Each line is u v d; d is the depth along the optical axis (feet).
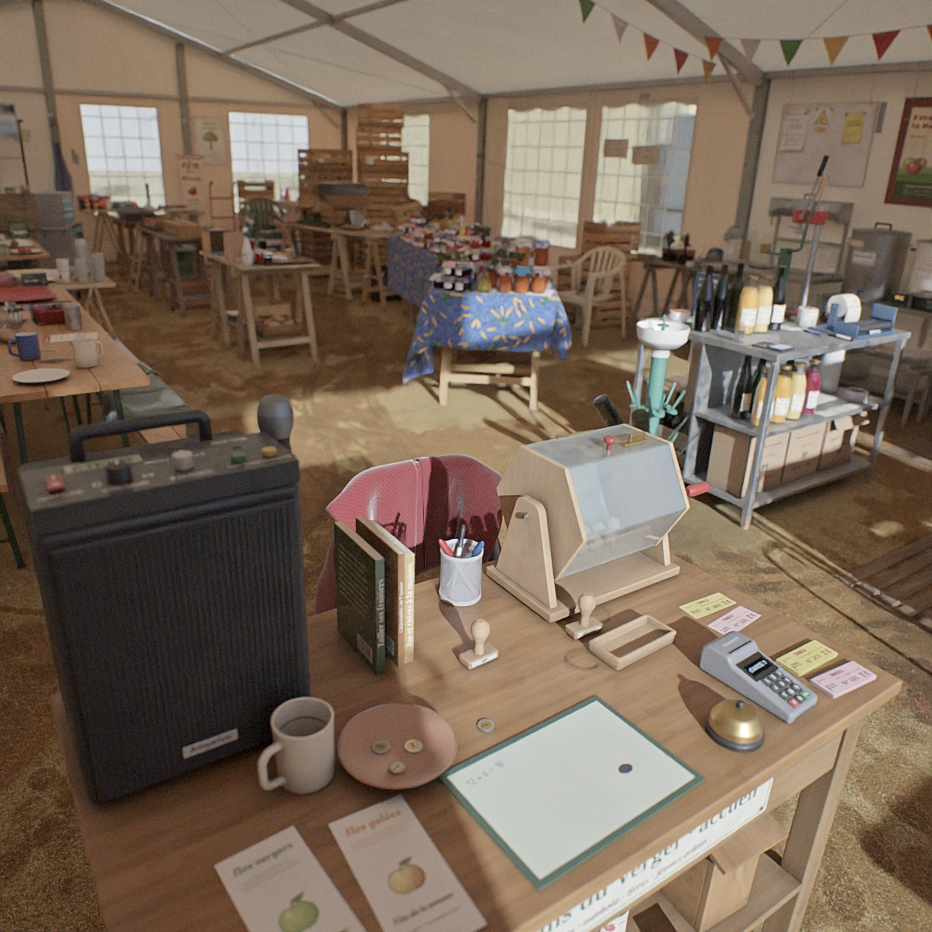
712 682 3.974
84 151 34.050
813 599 9.449
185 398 16.287
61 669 2.788
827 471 12.492
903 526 11.518
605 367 20.018
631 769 3.377
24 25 31.303
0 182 32.667
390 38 26.570
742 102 19.767
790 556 10.498
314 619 4.397
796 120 19.394
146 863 2.831
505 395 17.293
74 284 14.827
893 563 10.398
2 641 8.058
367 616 3.892
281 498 3.046
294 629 3.243
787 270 12.274
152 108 35.015
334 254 27.594
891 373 12.368
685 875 4.214
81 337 10.042
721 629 4.435
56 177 33.326
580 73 24.200
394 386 17.669
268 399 3.387
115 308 25.320
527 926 2.666
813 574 10.043
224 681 3.122
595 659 4.131
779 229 20.468
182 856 2.868
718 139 21.545
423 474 6.273
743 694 3.860
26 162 32.966
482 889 2.787
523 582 4.628
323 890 2.755
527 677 3.967
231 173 37.971
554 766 3.370
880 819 6.205
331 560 6.144
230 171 37.918
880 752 6.944
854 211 18.650
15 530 10.419
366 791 3.209
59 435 13.940
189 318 24.139
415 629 4.340
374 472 6.069
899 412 17.159
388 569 3.880
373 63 30.107
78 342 9.070
